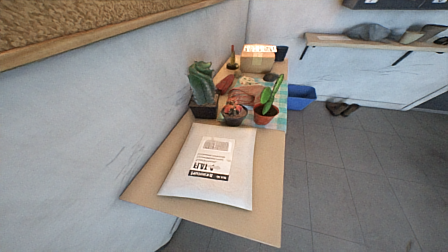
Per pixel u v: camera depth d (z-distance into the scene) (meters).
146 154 0.400
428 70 1.181
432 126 1.410
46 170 0.198
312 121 1.499
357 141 1.303
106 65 0.235
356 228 0.852
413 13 0.910
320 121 1.496
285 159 1.190
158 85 0.368
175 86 0.443
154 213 0.548
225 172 0.332
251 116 0.528
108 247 0.359
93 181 0.270
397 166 1.123
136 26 0.252
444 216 0.884
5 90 0.148
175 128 0.495
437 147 1.237
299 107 1.560
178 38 0.392
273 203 0.321
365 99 1.581
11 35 0.138
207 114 0.496
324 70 1.389
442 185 1.014
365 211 0.913
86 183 0.258
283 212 0.920
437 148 1.230
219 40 0.692
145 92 0.332
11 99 0.153
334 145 1.278
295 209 0.930
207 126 0.444
